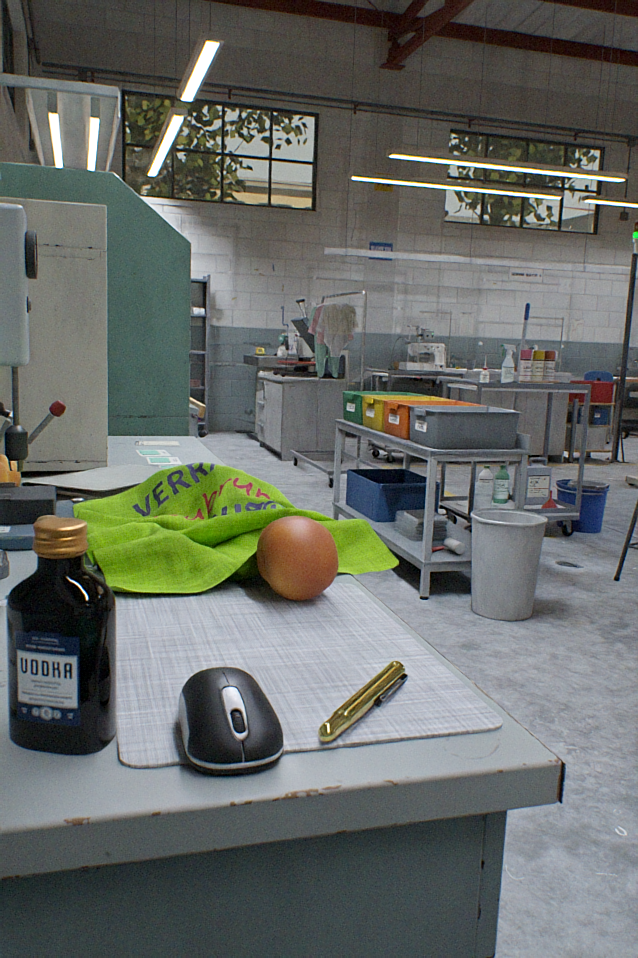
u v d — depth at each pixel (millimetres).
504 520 3381
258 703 495
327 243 9437
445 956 529
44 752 491
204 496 1012
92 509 1031
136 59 8542
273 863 483
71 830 424
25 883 443
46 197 2013
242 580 858
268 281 9321
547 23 9238
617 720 2356
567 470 7323
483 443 3403
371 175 8367
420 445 3467
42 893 446
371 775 479
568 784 1996
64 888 449
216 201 9100
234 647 663
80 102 2803
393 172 9506
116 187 2054
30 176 1996
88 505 1034
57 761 481
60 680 477
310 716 546
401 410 3676
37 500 995
